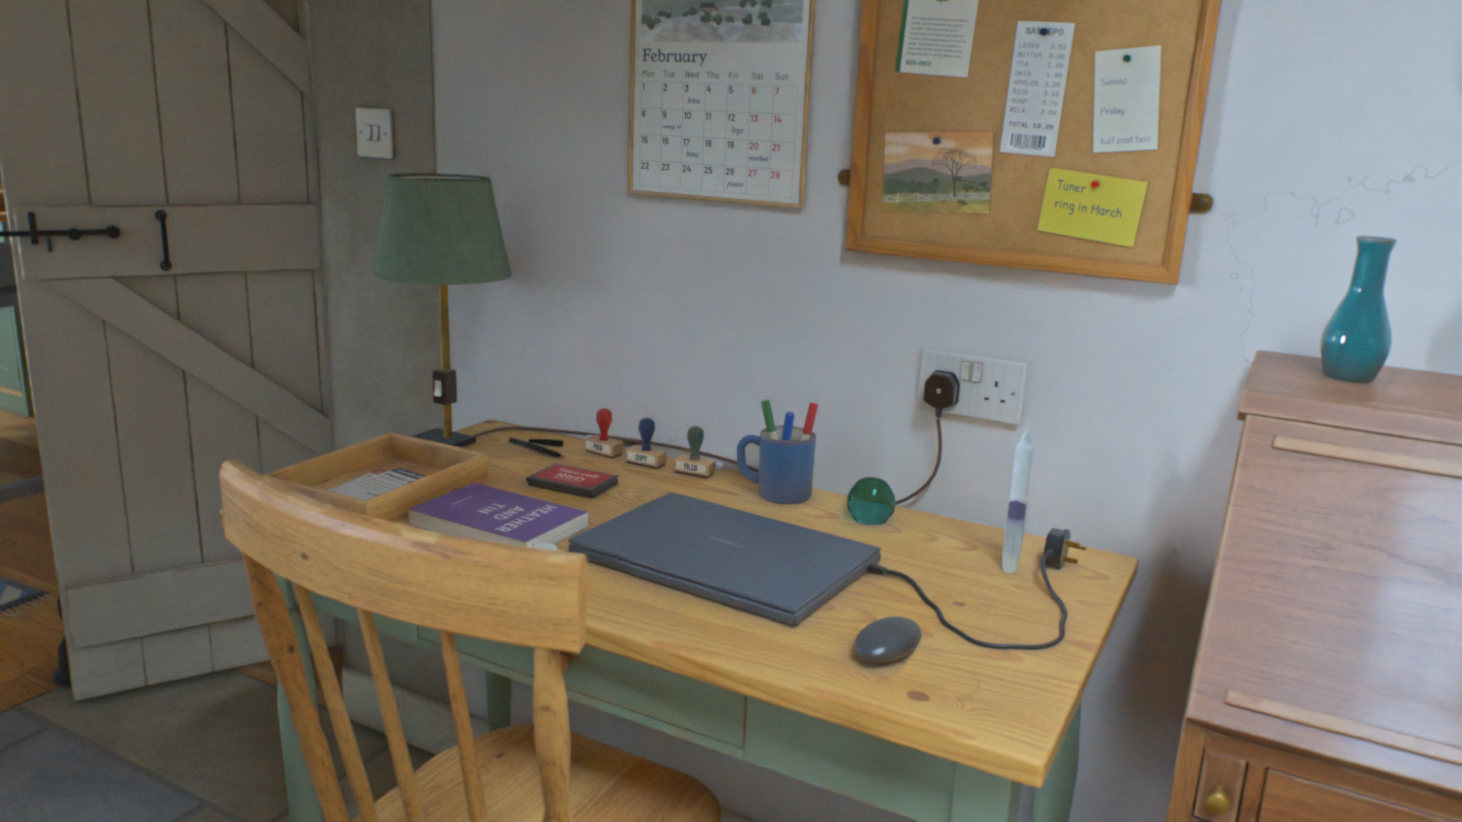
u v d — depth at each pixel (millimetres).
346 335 2066
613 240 1728
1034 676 1099
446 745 2163
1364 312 1123
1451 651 916
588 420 1830
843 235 1537
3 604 2730
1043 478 1474
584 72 1686
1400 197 1208
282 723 1536
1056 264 1383
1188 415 1366
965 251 1440
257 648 2483
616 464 1696
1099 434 1425
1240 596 994
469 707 2133
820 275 1568
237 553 2406
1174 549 1410
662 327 1718
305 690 1146
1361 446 1023
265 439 2376
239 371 2294
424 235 1582
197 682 2418
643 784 1377
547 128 1742
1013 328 1449
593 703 1248
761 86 1541
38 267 2058
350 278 2027
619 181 1698
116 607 2282
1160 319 1357
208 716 2289
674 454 1760
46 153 2037
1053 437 1455
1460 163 1175
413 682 2193
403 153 1897
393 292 1982
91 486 2219
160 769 2104
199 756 2150
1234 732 946
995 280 1447
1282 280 1282
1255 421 1069
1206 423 1357
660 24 1597
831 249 1551
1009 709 1035
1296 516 1012
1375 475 1006
